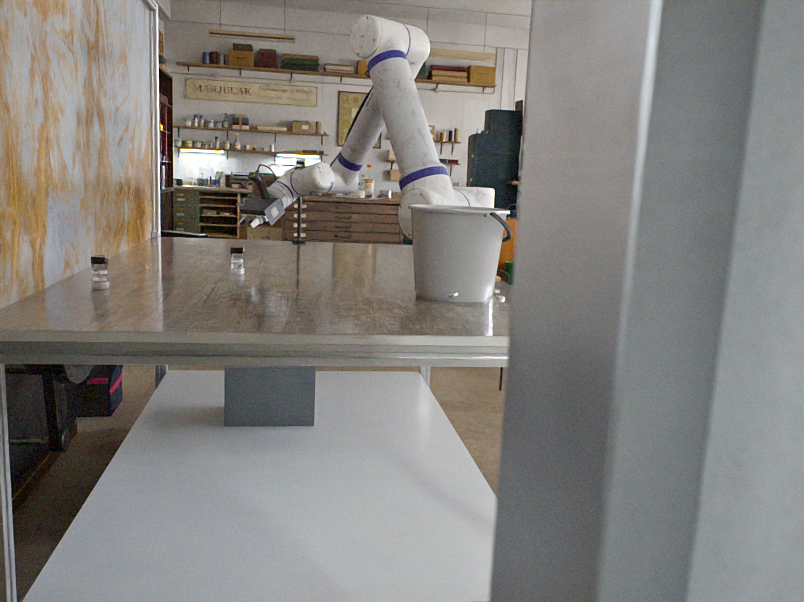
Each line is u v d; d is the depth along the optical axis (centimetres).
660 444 23.2
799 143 19.6
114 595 155.9
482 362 150.4
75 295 171.1
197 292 183.1
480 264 186.0
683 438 23.3
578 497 25.3
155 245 283.3
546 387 28.5
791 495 19.7
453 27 1167.8
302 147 1174.2
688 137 21.5
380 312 168.3
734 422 22.2
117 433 311.0
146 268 220.4
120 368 344.9
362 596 159.9
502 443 33.9
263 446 243.5
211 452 236.3
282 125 1162.7
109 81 236.7
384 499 208.2
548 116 28.8
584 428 24.9
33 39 167.7
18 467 245.6
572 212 26.2
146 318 149.6
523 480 30.9
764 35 21.1
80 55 204.4
